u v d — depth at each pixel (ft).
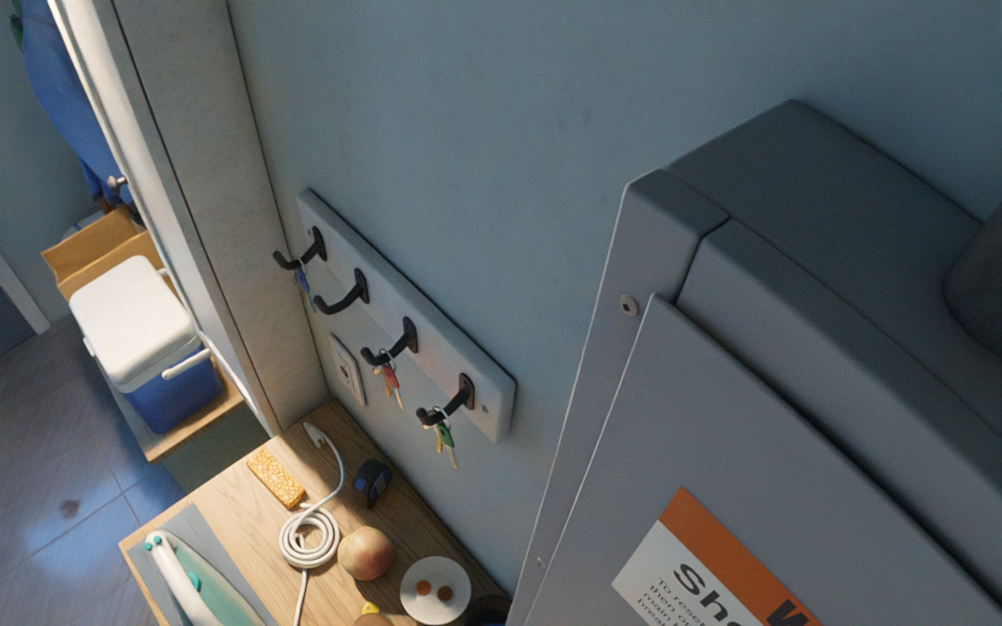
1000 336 0.450
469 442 2.339
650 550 0.876
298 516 3.322
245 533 3.305
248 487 3.448
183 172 2.190
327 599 3.129
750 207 0.548
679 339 0.593
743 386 0.555
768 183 0.569
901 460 0.463
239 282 2.773
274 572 3.196
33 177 6.377
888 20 0.530
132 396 4.724
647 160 0.937
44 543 6.253
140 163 2.552
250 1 1.696
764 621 0.728
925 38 0.510
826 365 0.482
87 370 7.493
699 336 0.569
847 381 0.472
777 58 0.663
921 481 0.455
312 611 3.094
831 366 0.478
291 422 3.803
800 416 0.521
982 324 0.457
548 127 1.071
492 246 1.457
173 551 2.983
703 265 0.537
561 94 0.996
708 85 0.767
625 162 0.977
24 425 7.048
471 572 3.217
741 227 0.532
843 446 0.511
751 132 0.617
